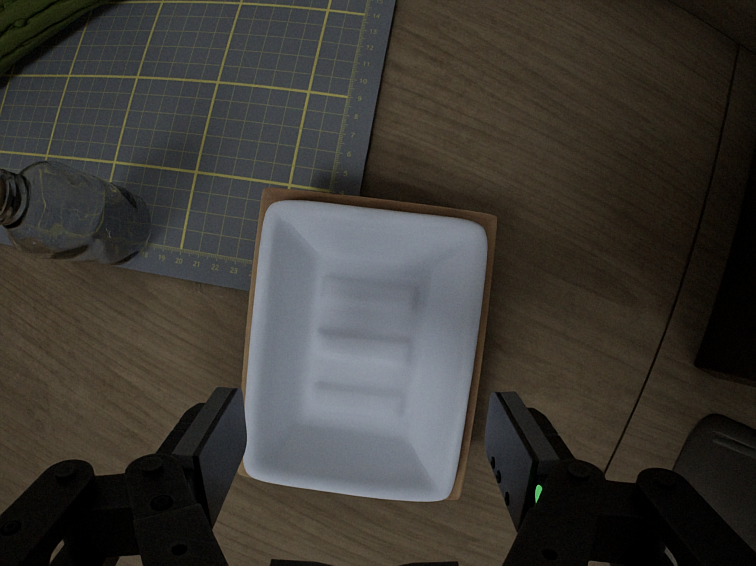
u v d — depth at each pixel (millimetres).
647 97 221
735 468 249
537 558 58
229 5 218
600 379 218
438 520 216
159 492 76
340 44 218
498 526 216
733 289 205
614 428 217
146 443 216
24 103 216
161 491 77
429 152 220
